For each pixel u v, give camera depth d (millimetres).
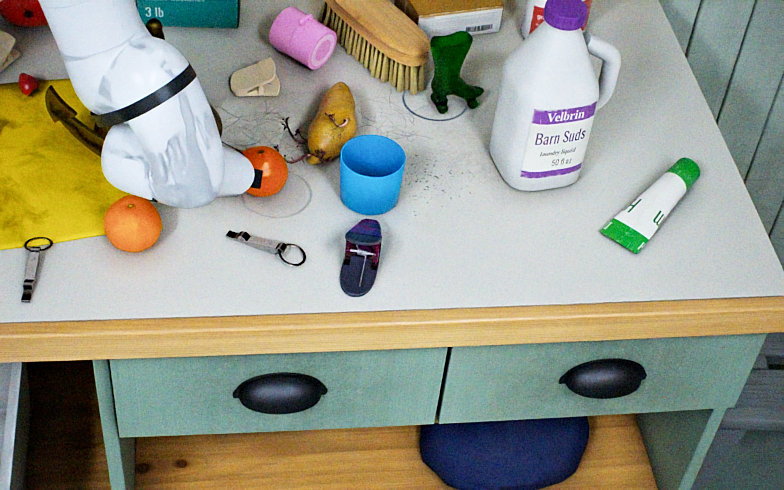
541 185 1426
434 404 1426
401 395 1407
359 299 1296
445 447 1697
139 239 1288
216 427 1409
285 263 1314
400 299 1300
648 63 1633
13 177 1381
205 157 1149
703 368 1441
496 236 1379
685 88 1602
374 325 1274
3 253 1299
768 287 1357
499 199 1422
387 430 1773
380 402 1411
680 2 1853
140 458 1704
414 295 1306
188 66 1115
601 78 1401
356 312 1283
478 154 1474
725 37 1911
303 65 1568
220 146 1167
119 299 1268
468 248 1362
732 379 1464
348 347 1293
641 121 1545
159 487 1673
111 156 1176
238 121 1481
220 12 1591
